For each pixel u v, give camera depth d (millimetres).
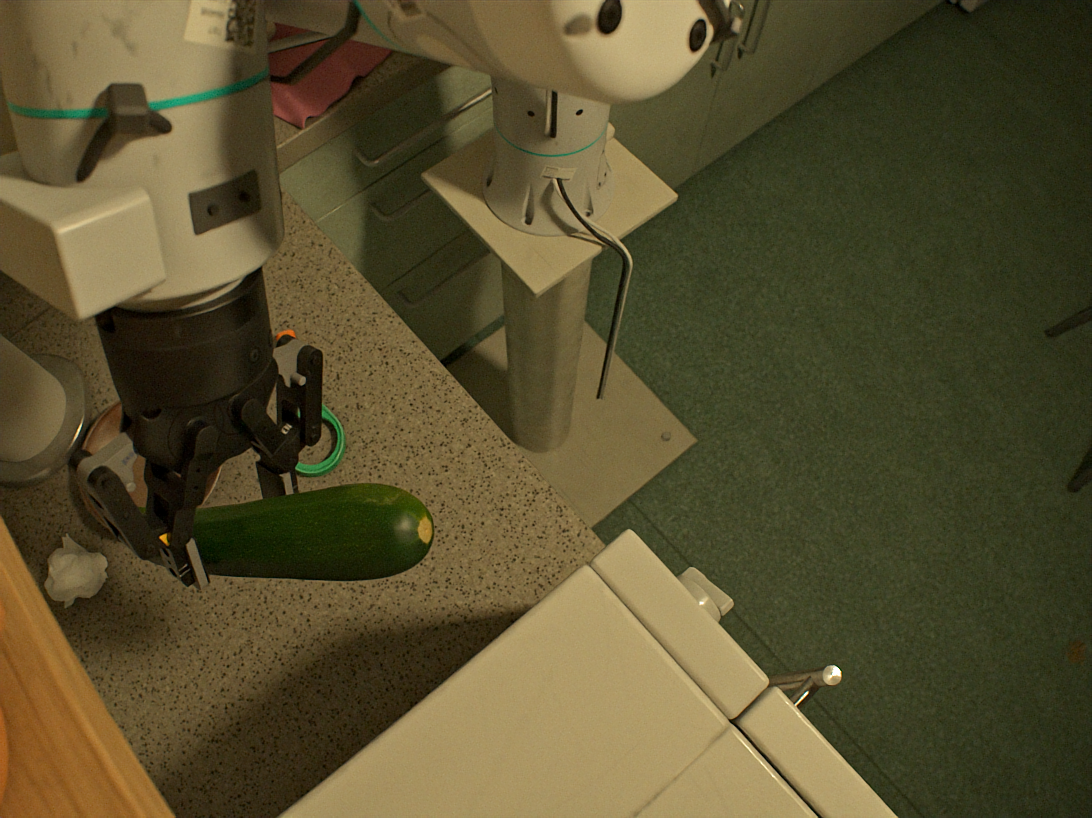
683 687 364
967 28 2178
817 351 1742
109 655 626
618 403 1683
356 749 600
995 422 1673
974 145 1987
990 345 1748
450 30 213
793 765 350
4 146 707
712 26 225
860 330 1763
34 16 200
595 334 1746
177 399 305
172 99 228
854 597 1531
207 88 234
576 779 348
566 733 356
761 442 1660
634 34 200
